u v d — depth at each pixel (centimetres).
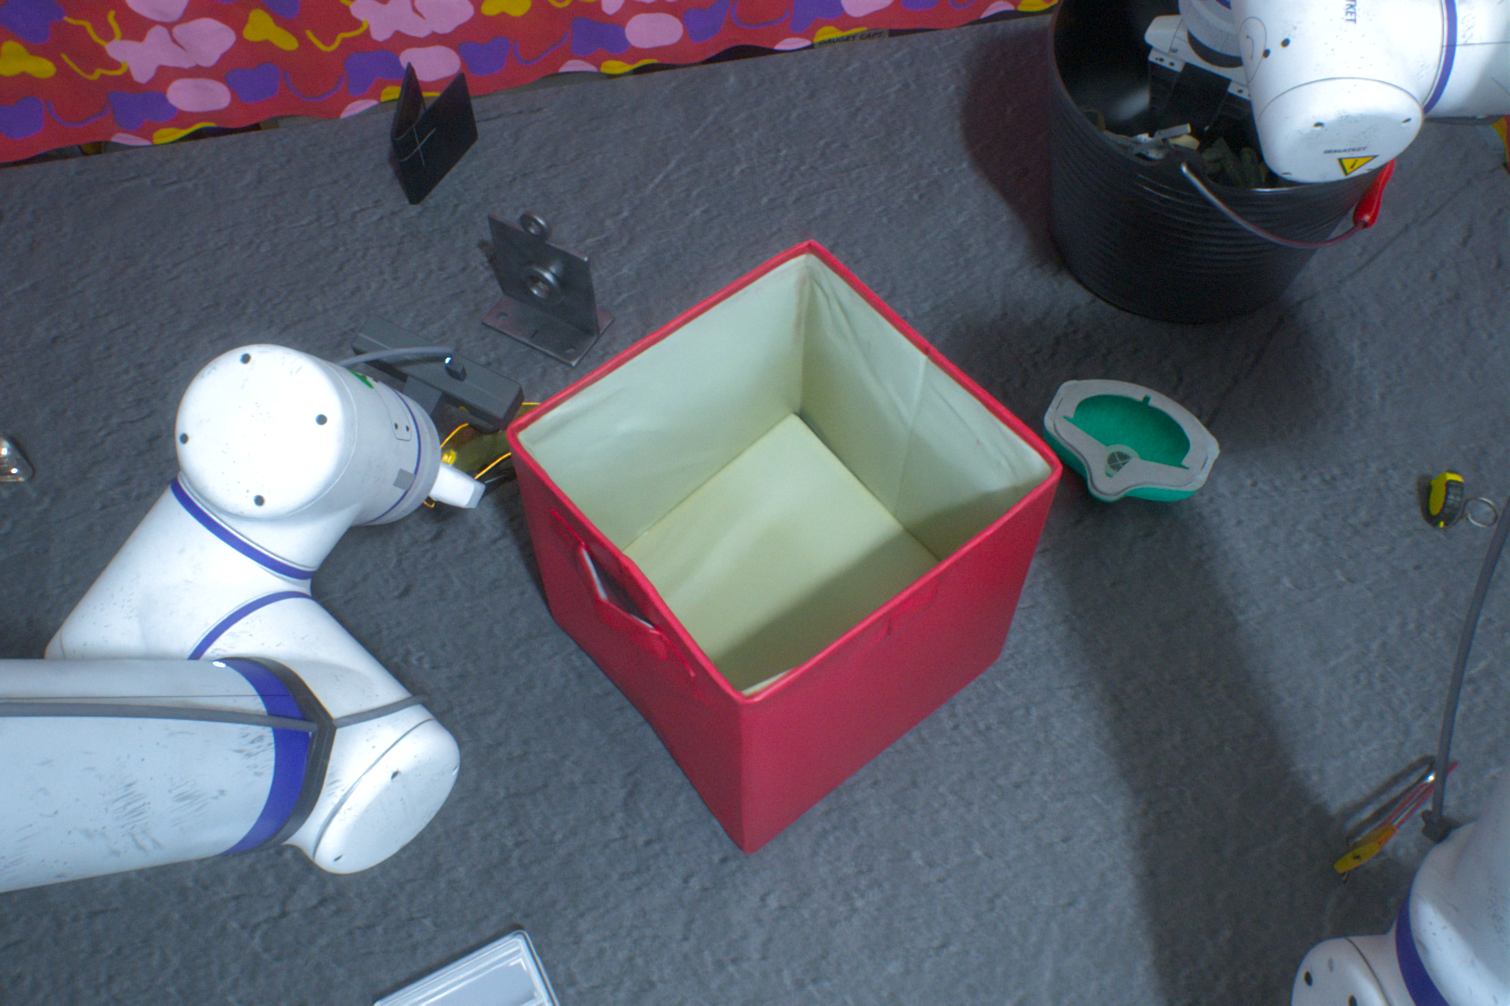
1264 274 129.2
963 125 152.6
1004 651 118.3
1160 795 111.4
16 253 143.2
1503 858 66.8
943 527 112.5
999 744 113.8
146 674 65.5
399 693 80.4
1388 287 139.8
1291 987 103.4
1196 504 126.1
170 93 147.9
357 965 104.5
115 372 134.8
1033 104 154.4
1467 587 121.4
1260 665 117.5
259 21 143.7
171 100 148.6
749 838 105.4
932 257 142.3
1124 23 139.0
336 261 142.4
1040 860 108.6
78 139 151.2
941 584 92.6
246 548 82.3
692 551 118.7
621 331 137.3
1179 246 125.2
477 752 113.6
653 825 110.3
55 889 107.7
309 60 147.1
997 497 103.2
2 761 55.5
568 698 116.2
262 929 106.0
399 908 106.8
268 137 152.1
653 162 149.8
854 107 154.2
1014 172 148.7
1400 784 111.8
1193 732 114.3
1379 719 114.8
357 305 139.2
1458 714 115.0
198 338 137.1
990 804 111.0
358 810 75.5
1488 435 130.1
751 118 153.4
